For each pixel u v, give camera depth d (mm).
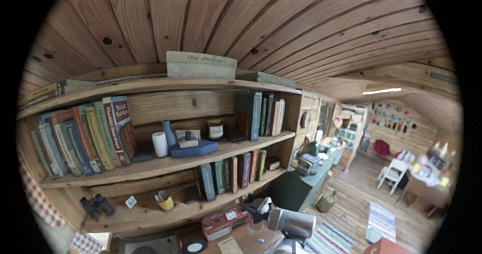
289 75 649
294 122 607
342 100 2238
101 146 176
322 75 626
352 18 134
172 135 382
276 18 205
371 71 378
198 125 502
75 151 112
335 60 397
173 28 193
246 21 218
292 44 322
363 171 1899
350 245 578
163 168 267
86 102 197
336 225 942
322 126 1708
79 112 117
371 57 278
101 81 211
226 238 568
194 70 268
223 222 553
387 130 1952
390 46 149
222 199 468
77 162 124
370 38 172
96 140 164
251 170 548
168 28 187
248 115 466
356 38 206
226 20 208
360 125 1800
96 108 158
